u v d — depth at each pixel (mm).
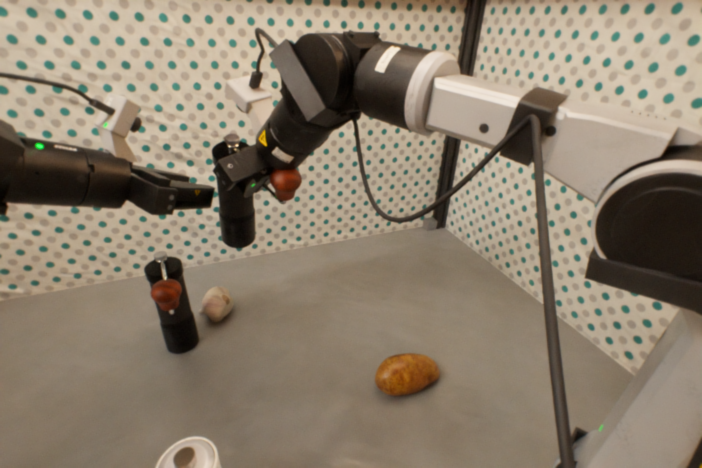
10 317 689
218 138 740
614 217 186
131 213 744
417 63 254
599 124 192
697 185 162
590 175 203
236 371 602
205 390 569
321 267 865
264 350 642
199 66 670
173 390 567
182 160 733
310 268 860
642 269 185
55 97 613
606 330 657
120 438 500
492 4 774
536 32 690
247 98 388
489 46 800
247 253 886
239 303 745
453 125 250
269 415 537
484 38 809
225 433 511
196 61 664
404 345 664
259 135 392
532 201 760
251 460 481
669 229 173
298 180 411
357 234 985
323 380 593
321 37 279
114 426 514
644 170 175
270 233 884
